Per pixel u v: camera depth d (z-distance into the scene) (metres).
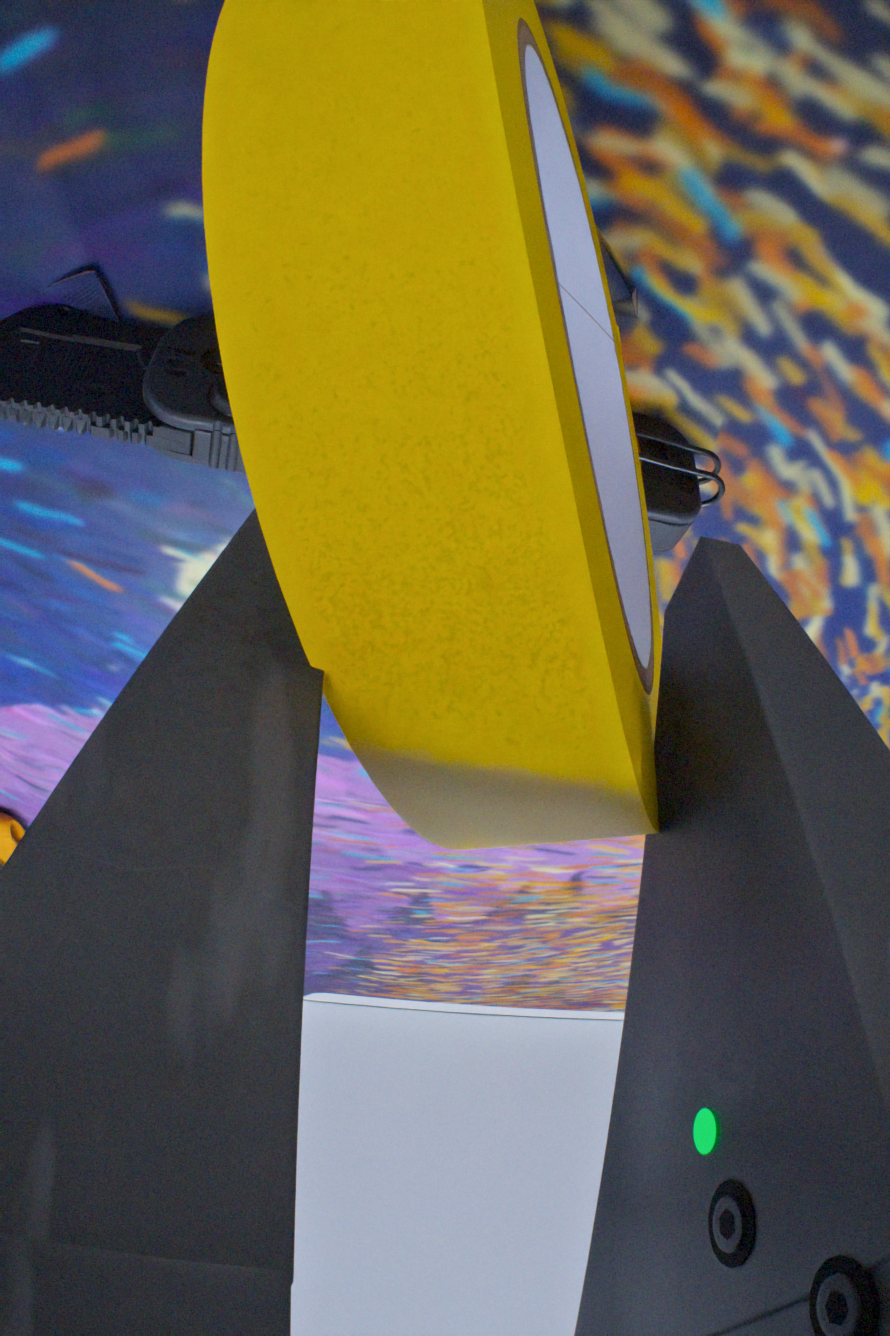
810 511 0.220
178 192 0.154
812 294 0.167
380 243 0.061
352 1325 0.559
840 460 0.204
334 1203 0.605
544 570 0.067
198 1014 0.052
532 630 0.070
